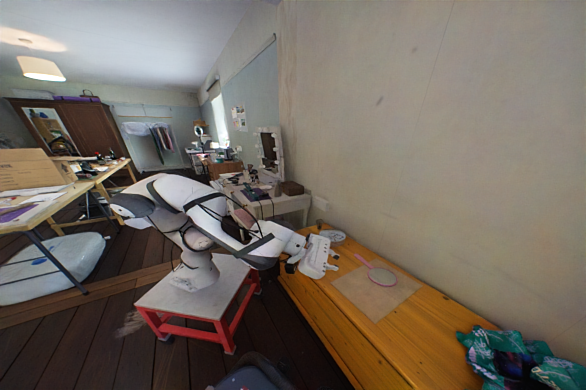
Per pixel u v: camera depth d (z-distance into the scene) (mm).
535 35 423
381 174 852
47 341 964
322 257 600
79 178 1794
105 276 1393
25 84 3472
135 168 4736
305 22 1000
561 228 463
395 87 703
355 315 627
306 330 1018
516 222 527
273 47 1317
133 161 4743
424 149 676
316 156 1228
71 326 1038
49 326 1037
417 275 833
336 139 1034
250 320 1071
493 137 521
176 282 875
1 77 3319
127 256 1615
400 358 508
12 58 2511
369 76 778
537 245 504
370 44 740
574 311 480
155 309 763
